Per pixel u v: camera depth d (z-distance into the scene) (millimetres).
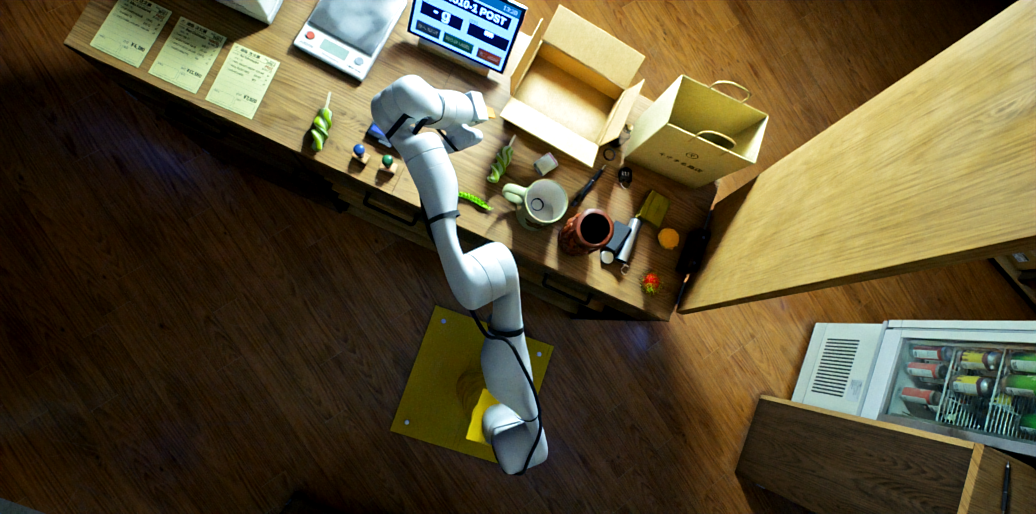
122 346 1774
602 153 1289
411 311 1992
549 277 1371
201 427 1804
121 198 1814
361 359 1938
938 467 1439
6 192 1740
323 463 1878
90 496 1715
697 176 1250
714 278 1113
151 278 1812
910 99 670
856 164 735
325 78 1163
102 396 1749
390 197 1207
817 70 2493
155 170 1845
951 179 538
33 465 1689
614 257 1271
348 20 1158
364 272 1968
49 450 1702
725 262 1088
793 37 2480
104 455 1734
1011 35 537
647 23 2318
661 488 2142
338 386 1913
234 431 1826
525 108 1176
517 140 1245
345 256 1958
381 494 1911
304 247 1930
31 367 1712
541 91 1265
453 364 1996
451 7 1132
